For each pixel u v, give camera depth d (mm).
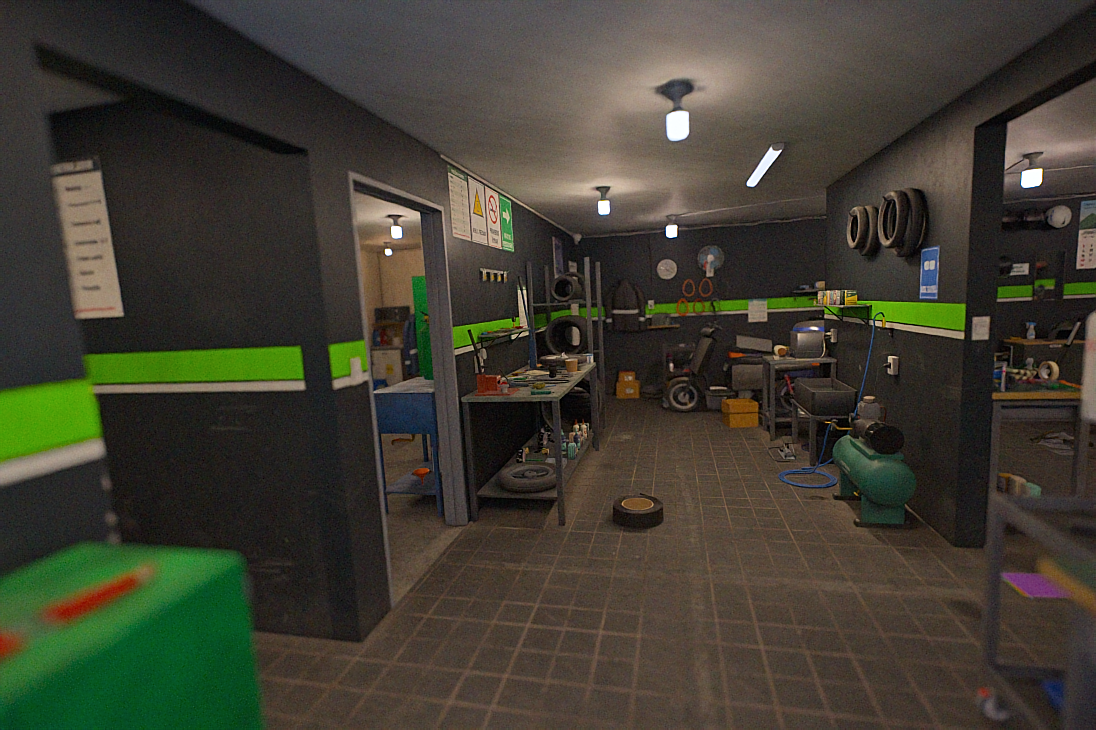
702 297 7511
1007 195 6243
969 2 1823
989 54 2258
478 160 3477
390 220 5626
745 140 3353
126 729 898
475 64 2088
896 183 3534
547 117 2735
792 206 6182
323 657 2269
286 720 1927
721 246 7359
